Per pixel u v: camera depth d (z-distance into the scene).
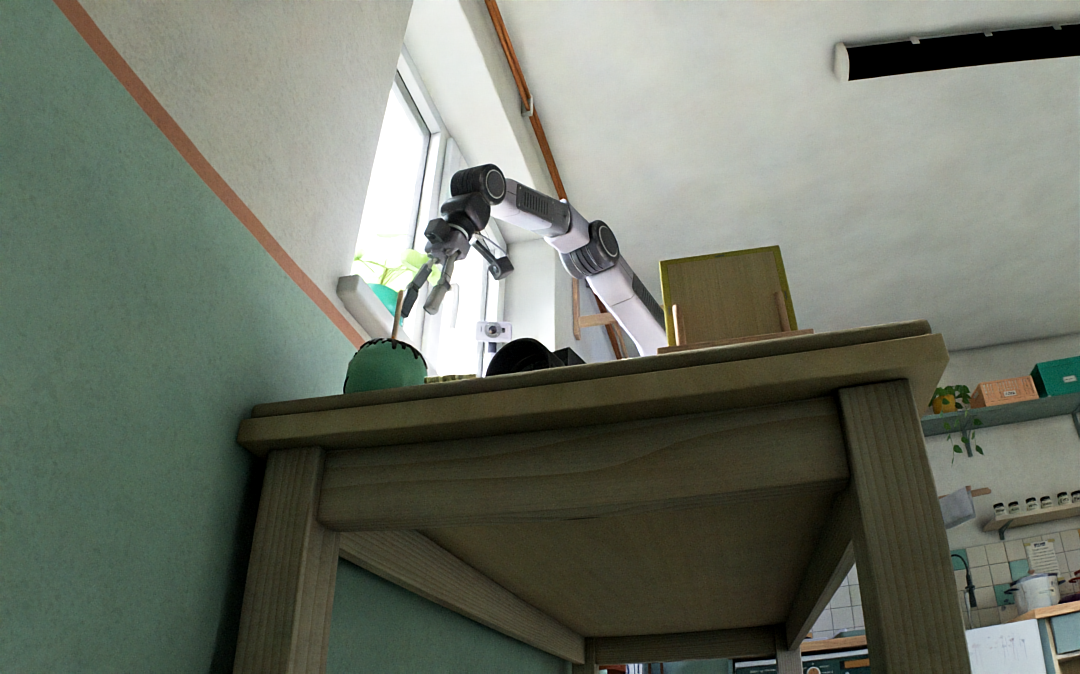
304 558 0.570
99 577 0.445
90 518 0.448
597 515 0.560
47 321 0.434
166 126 0.578
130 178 0.530
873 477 0.472
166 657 0.492
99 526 0.455
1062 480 2.975
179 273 0.582
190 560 0.543
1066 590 2.711
